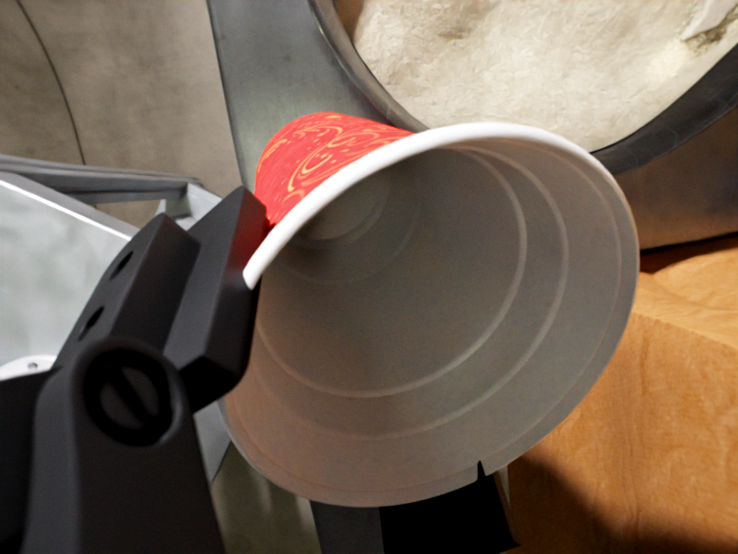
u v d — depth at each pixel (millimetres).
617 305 85
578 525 188
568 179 72
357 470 96
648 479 138
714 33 203
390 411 110
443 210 134
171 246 61
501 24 205
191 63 990
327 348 122
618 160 200
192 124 1021
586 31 203
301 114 215
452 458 102
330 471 91
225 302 51
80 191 534
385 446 103
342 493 90
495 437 102
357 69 182
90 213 392
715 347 109
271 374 92
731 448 110
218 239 64
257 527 1290
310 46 208
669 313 138
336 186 54
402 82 199
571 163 65
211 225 71
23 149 1007
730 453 111
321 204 54
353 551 277
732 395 107
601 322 89
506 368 107
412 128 187
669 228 242
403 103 201
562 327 98
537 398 100
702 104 199
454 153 95
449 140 54
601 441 173
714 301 197
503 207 102
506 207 100
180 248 63
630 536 154
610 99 207
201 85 1003
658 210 239
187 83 999
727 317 128
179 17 965
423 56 200
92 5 952
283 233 55
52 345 388
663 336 126
